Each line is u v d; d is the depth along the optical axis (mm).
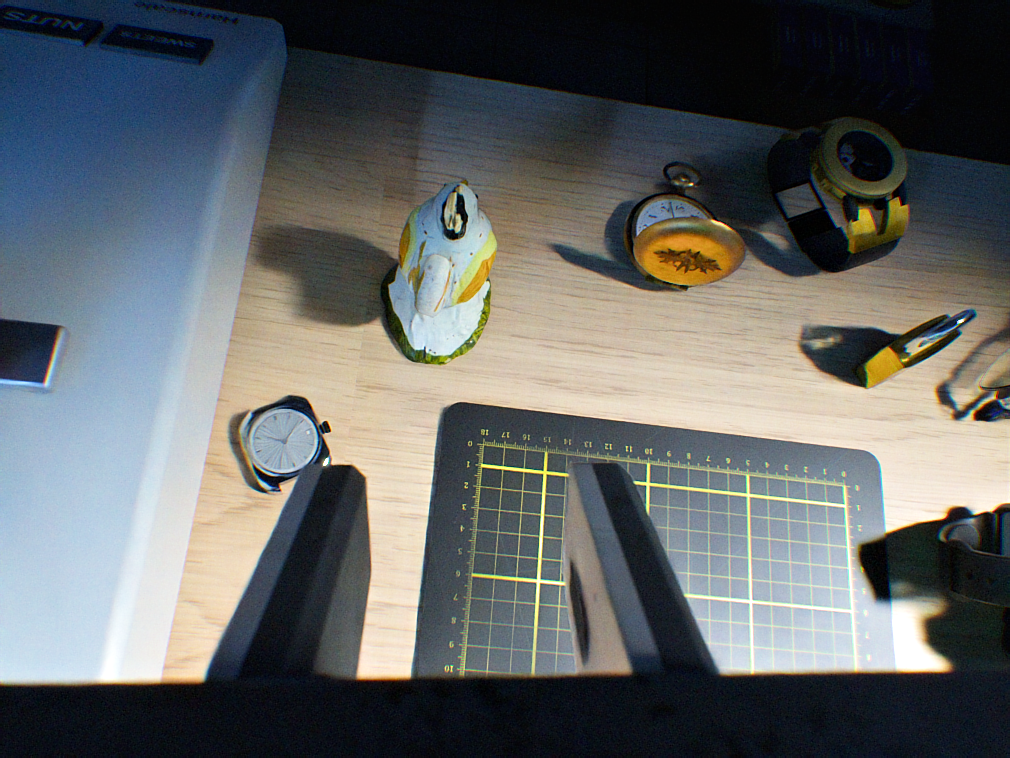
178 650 348
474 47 1586
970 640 401
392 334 406
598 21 1651
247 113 357
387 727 55
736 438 414
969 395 446
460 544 377
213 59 370
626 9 1629
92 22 370
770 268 453
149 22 387
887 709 58
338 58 456
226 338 370
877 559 405
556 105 467
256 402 387
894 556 409
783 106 1531
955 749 55
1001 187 496
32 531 278
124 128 332
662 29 1669
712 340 434
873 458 422
